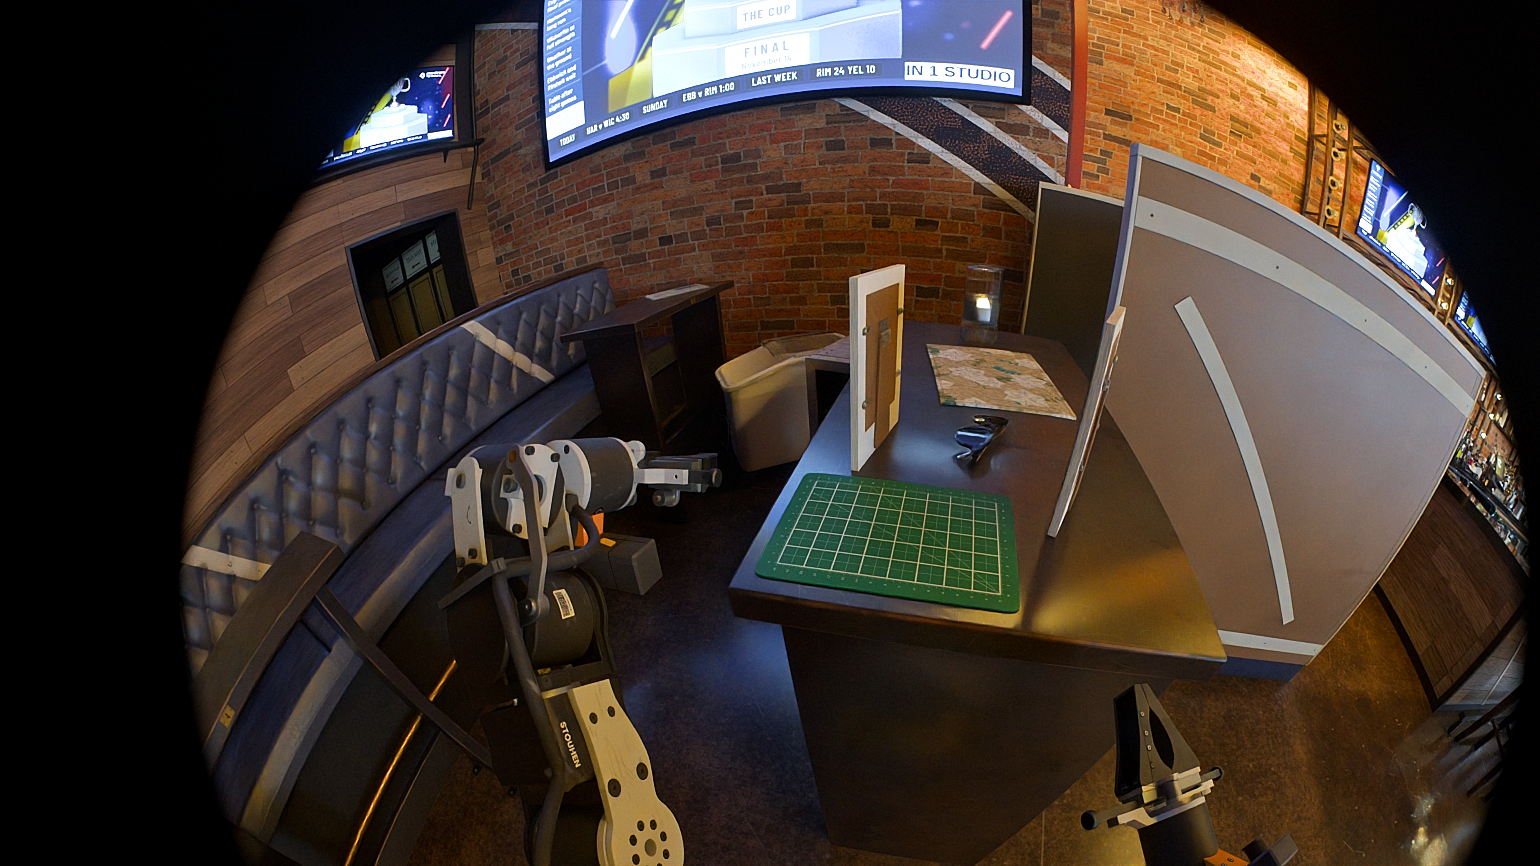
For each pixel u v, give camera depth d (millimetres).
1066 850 1101
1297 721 1278
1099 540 446
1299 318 599
